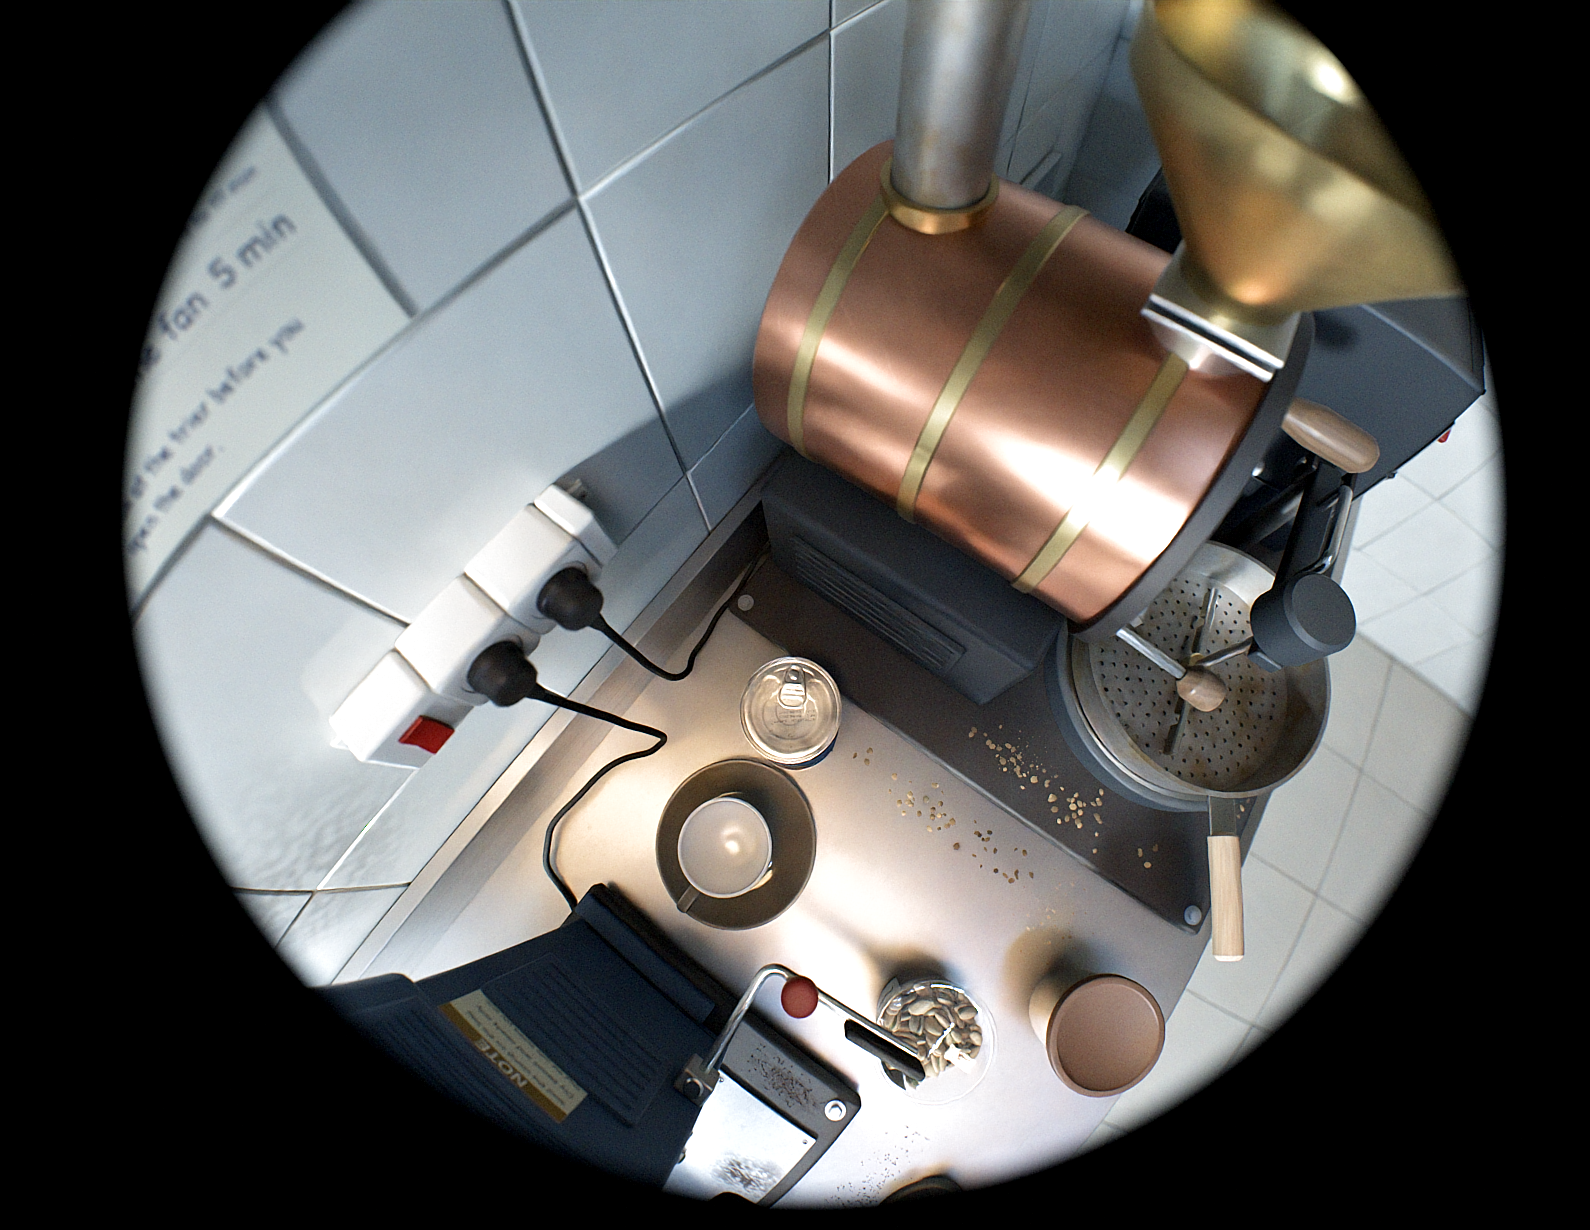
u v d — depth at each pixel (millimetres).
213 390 174
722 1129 419
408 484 271
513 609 327
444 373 257
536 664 456
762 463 611
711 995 471
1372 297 186
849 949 514
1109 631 337
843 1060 472
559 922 524
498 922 522
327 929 379
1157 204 457
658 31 246
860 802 571
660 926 524
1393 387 430
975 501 345
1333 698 1353
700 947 516
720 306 406
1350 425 332
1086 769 552
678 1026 427
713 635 647
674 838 546
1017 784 548
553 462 351
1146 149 956
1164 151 202
